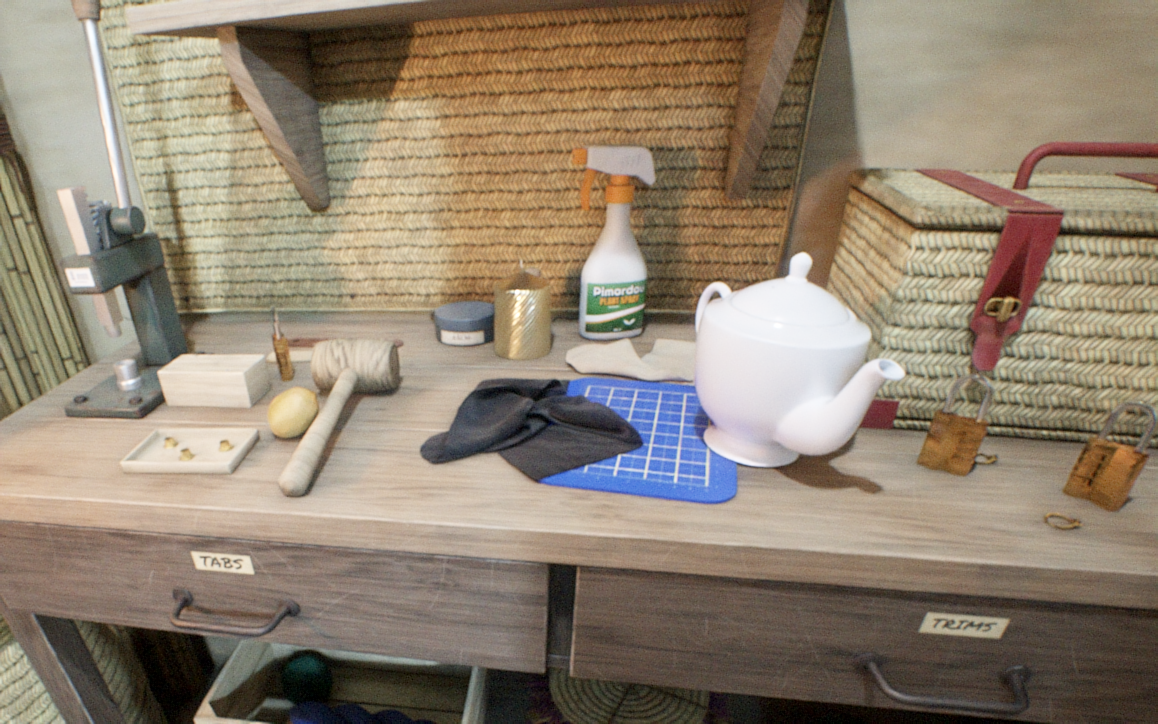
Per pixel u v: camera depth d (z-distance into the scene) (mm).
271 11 588
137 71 854
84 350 1133
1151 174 635
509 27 750
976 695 535
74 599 704
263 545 601
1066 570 451
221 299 1022
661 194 819
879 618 512
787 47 574
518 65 770
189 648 1439
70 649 828
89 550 654
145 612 691
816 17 685
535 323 801
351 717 1110
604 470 588
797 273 517
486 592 579
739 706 1150
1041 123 697
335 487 598
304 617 644
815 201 791
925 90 704
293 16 600
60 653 811
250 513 577
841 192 779
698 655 571
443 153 843
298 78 777
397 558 577
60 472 657
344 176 883
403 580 591
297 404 652
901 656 528
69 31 845
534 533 529
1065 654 495
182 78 849
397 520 550
